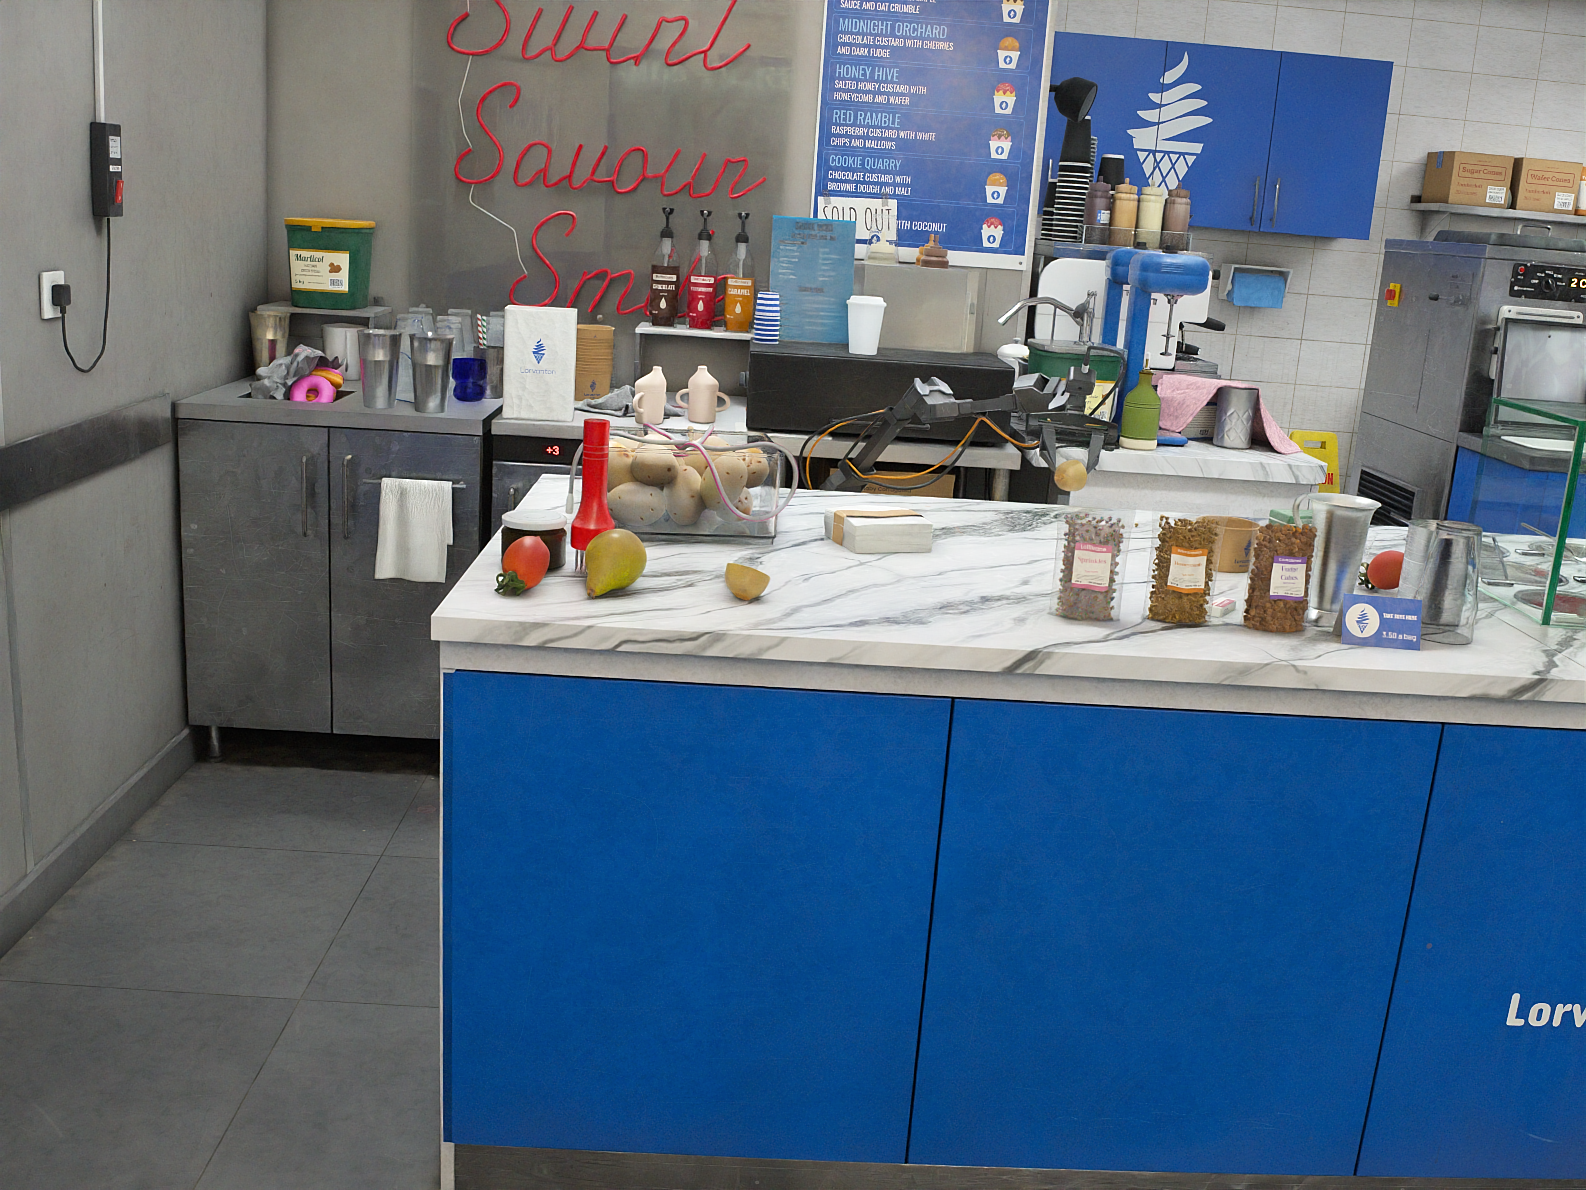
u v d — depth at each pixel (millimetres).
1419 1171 1992
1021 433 3530
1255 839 1859
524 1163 1955
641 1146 1947
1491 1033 1941
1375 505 1925
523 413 3378
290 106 3834
